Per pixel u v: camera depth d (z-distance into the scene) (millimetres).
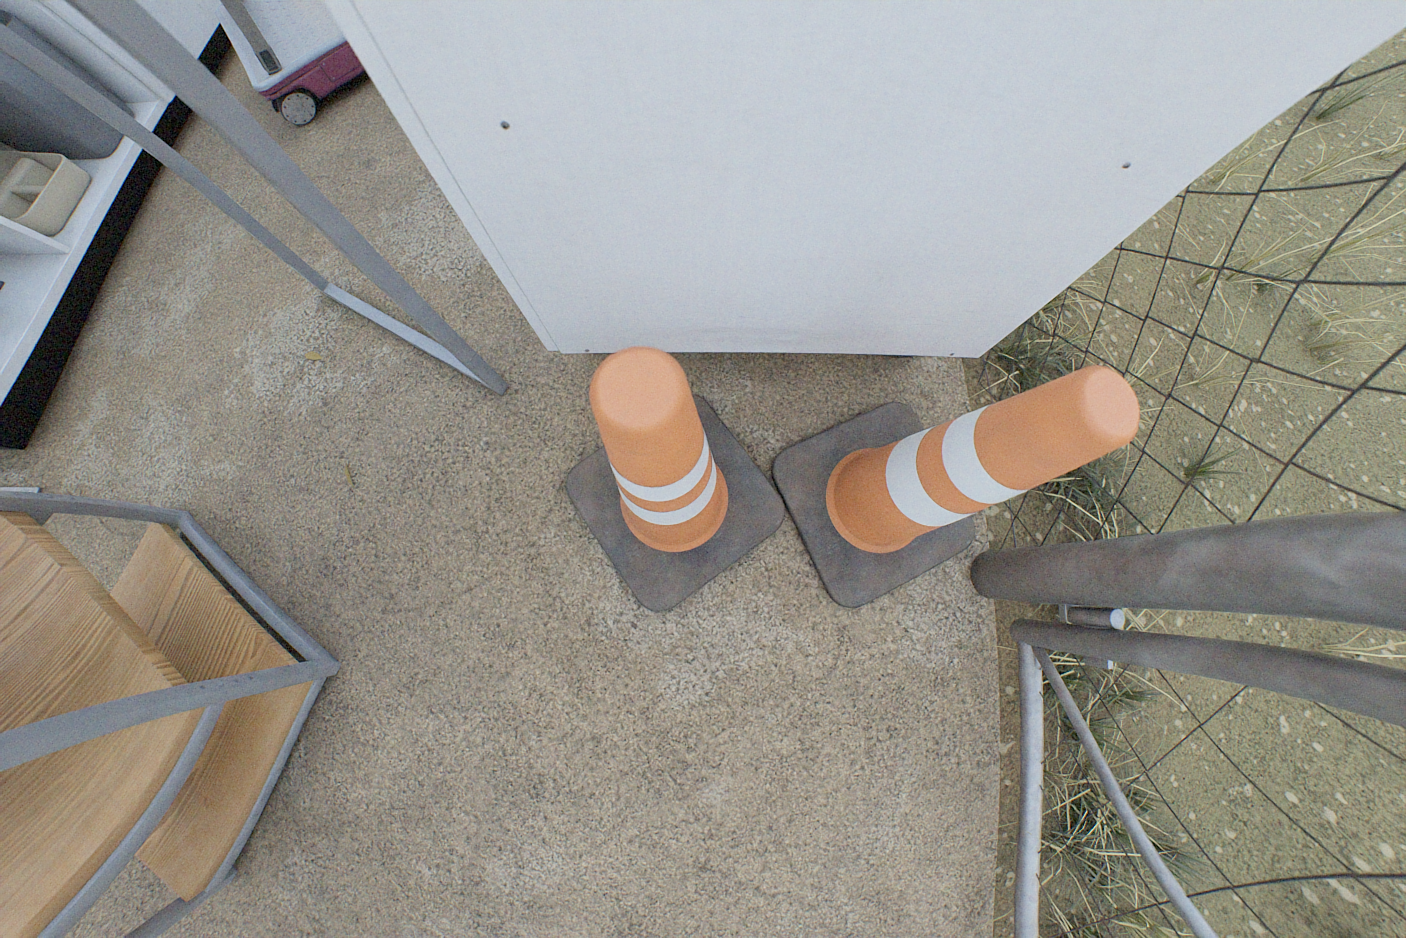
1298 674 239
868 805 594
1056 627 512
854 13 208
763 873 571
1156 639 362
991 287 458
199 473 724
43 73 361
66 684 395
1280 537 246
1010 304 487
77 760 375
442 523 702
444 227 848
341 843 569
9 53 349
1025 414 312
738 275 458
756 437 735
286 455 732
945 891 554
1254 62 199
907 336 575
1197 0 176
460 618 665
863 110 270
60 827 360
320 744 610
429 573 682
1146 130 246
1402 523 201
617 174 330
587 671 647
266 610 638
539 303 505
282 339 792
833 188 341
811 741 620
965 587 672
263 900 539
